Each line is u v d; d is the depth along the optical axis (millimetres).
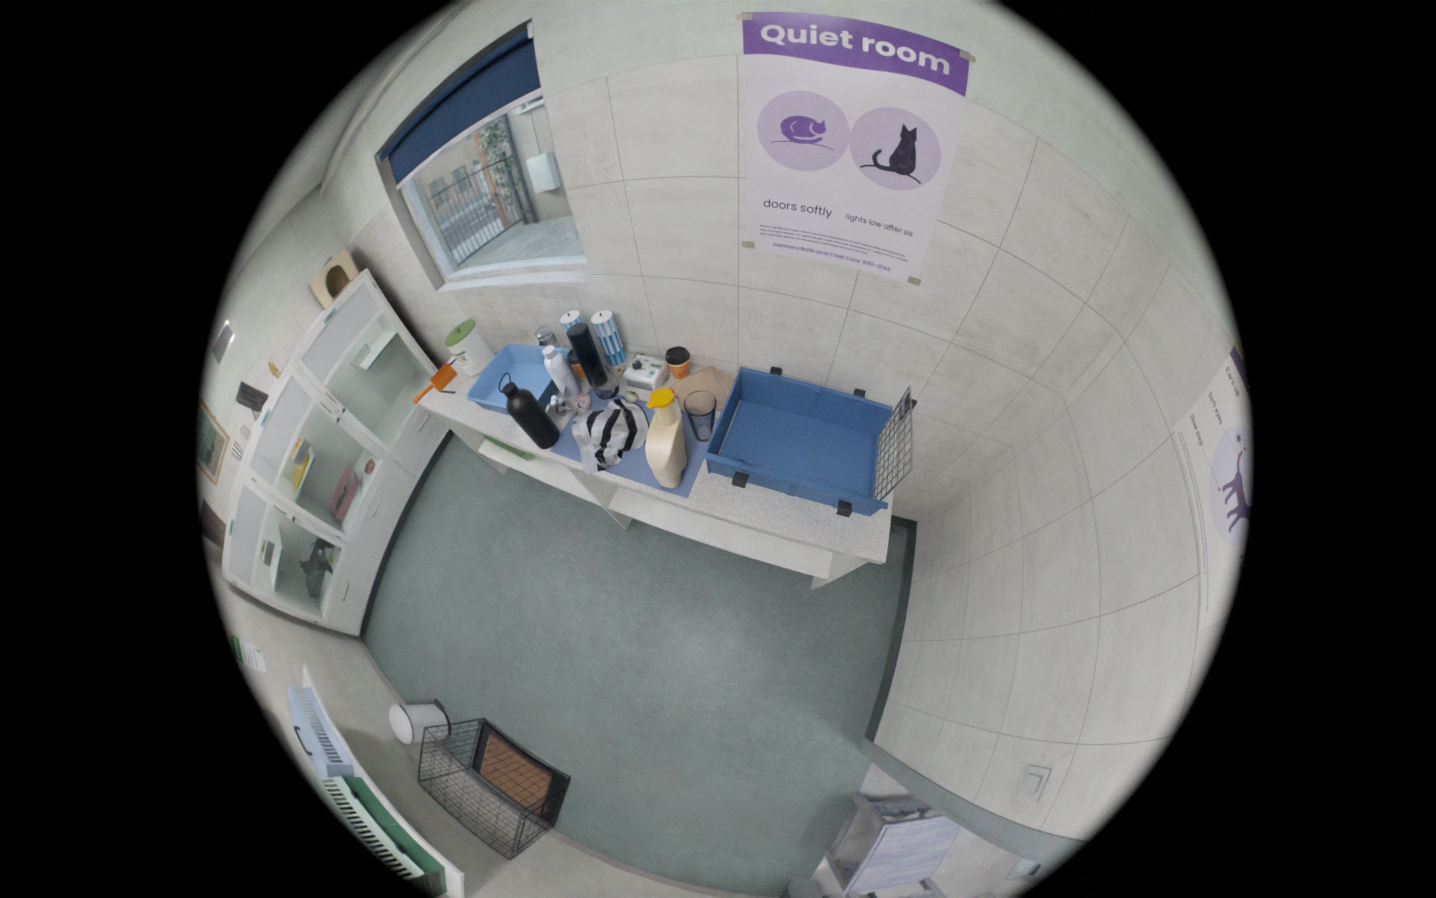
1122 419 353
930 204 435
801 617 1445
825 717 1176
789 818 880
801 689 1261
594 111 416
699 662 1348
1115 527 338
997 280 491
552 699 1211
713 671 1325
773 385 925
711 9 172
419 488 1813
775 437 947
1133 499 294
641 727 1171
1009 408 753
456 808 485
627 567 1592
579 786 955
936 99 235
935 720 723
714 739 1145
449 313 1264
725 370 1095
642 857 718
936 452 1061
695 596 1516
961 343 674
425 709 918
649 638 1408
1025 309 501
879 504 704
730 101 378
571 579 1552
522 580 1537
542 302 1049
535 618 1432
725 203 599
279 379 457
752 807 932
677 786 1003
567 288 959
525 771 924
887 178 429
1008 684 505
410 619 1322
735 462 770
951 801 386
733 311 874
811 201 536
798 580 1541
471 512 1743
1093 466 454
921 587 1271
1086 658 288
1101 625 287
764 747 1116
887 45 171
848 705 1197
